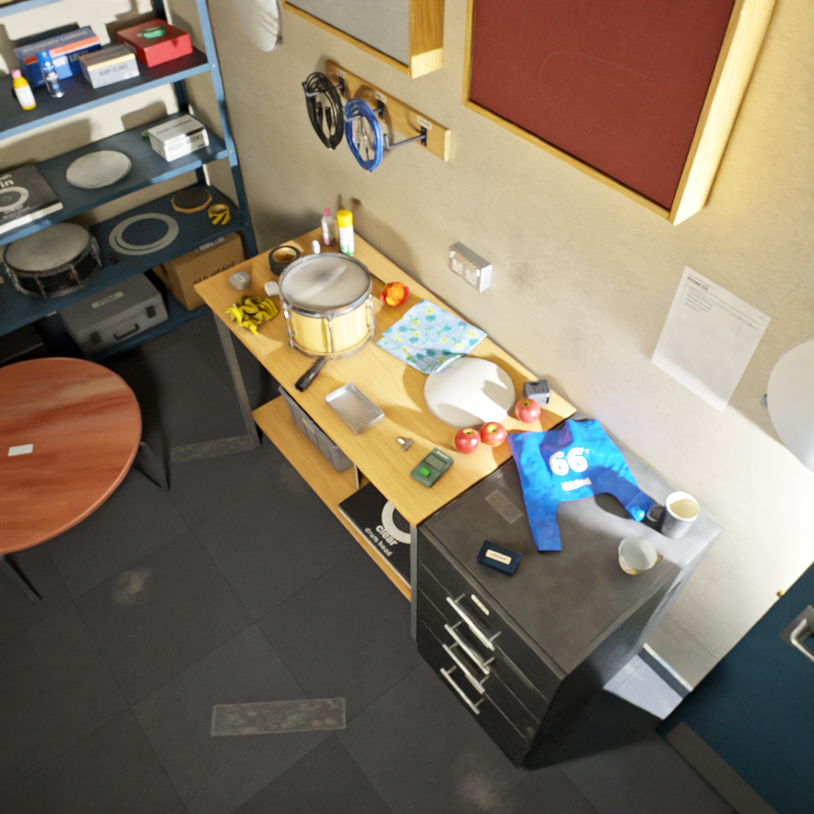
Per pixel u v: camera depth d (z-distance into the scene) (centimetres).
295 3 198.5
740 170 126.9
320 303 201.8
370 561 268.6
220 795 214.9
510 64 146.2
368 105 208.5
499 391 202.4
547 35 134.9
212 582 262.6
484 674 193.0
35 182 277.3
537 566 168.7
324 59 218.1
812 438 140.5
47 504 235.5
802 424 140.9
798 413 140.4
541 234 179.1
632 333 170.6
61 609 254.8
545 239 178.8
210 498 286.9
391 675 240.2
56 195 271.0
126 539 274.2
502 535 174.3
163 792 215.2
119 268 308.4
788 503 156.9
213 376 331.2
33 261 290.8
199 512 282.6
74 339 323.2
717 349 151.8
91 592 259.4
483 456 190.1
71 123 297.2
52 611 254.2
